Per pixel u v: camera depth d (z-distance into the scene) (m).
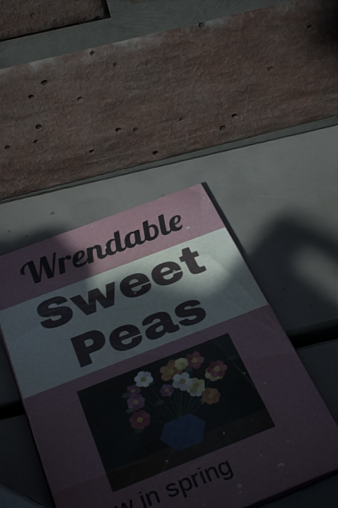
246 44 0.316
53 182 0.350
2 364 0.285
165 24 0.304
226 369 0.269
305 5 0.308
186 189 0.316
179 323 0.282
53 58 0.305
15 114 0.318
